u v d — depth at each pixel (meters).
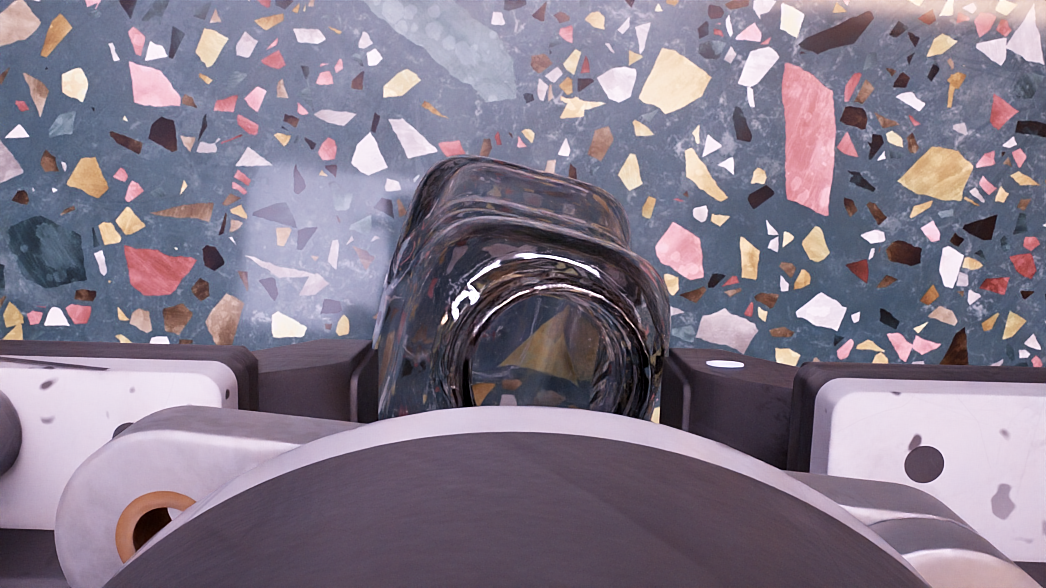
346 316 0.367
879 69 0.358
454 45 0.353
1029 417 0.066
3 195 0.357
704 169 0.362
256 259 0.363
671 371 0.133
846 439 0.066
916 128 0.362
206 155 0.357
